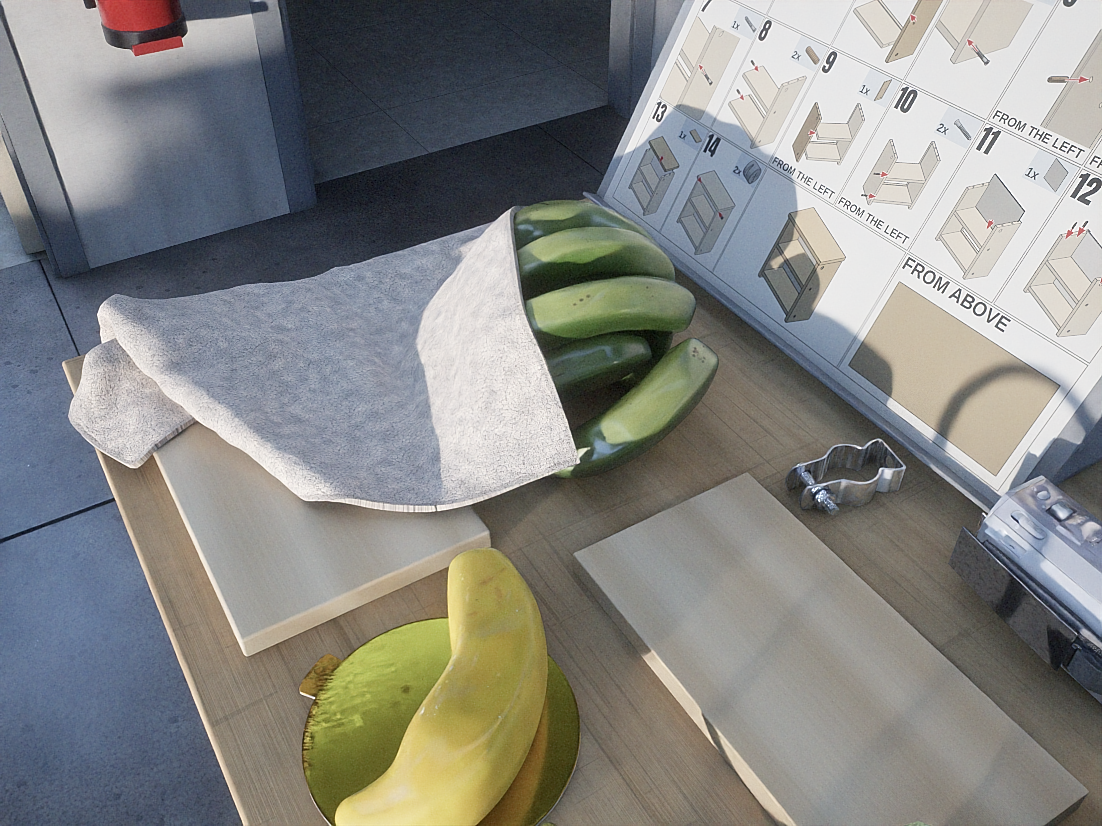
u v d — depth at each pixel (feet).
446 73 10.005
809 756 1.549
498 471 1.924
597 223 2.202
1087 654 1.591
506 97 9.585
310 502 1.953
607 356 2.051
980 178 2.010
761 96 2.431
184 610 1.822
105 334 2.261
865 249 2.197
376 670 1.715
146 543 1.941
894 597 1.838
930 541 1.938
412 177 8.432
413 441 2.056
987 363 1.980
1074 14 1.889
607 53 10.364
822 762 1.541
